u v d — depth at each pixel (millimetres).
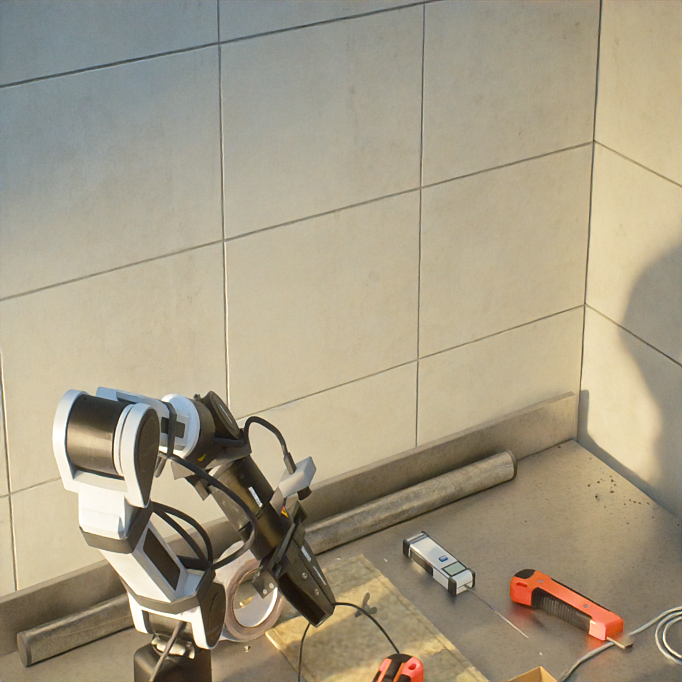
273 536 1844
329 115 2062
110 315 1970
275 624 2041
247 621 2022
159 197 1961
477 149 2209
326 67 2040
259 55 1982
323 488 2196
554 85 2252
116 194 1929
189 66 1934
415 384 2264
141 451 1589
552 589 2067
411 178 2162
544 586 2072
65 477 1628
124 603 2026
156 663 1823
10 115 1829
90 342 1965
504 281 2302
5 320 1895
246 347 2091
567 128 2287
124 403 1607
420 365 2260
